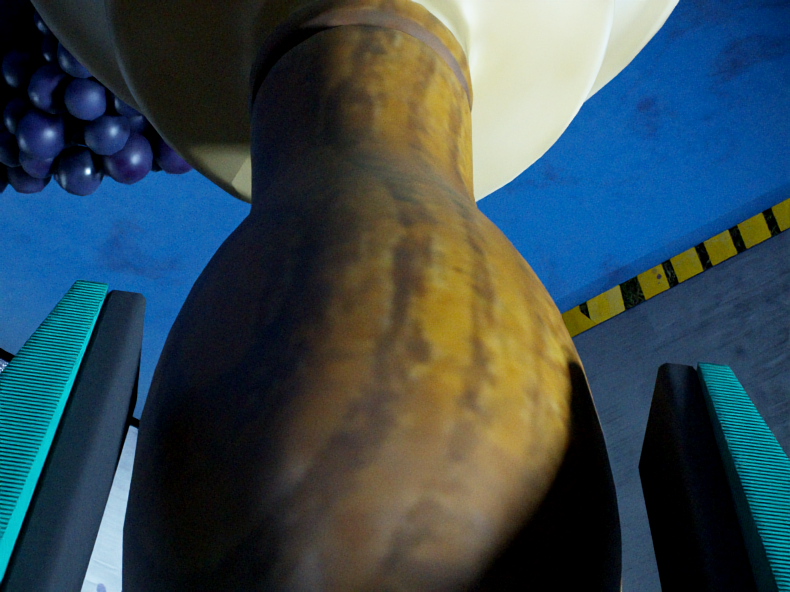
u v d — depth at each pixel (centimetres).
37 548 7.9
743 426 9.6
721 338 77.5
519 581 8.9
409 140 13.2
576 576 9.3
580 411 10.3
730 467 9.2
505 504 9.2
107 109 55.1
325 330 10.0
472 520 9.0
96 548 74.7
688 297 78.0
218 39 16.8
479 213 11.9
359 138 13.0
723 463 9.4
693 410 9.8
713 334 77.6
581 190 72.4
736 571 8.4
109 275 70.3
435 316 10.1
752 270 77.0
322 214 11.2
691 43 66.4
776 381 76.6
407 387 9.5
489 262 11.0
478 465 9.3
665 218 75.2
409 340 9.9
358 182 11.7
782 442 76.5
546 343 10.5
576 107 17.9
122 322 9.9
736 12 65.5
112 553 75.4
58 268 69.3
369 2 15.0
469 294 10.4
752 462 9.2
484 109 17.2
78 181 56.5
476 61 16.8
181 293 72.3
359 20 14.9
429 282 10.4
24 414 8.6
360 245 10.7
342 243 10.8
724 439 9.4
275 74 14.6
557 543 9.3
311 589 8.7
